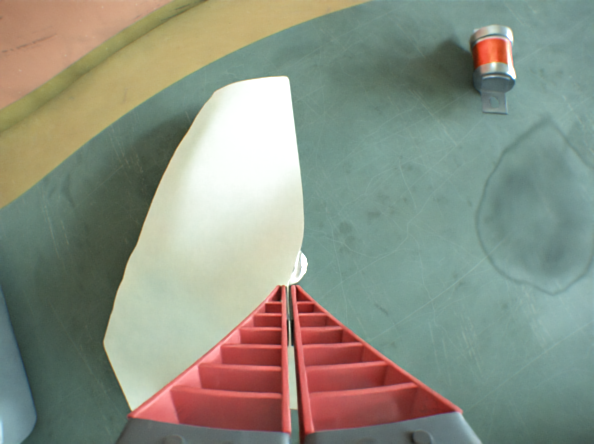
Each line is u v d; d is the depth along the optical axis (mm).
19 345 239
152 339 224
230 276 180
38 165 1167
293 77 253
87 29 1012
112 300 238
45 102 1207
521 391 202
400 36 253
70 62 1103
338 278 228
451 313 218
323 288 228
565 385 200
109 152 257
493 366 207
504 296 215
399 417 69
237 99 226
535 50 243
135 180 251
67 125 1180
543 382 201
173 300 203
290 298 138
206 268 185
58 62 1068
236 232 190
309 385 80
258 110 222
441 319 218
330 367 80
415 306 221
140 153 254
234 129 217
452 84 243
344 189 237
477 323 214
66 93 1210
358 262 229
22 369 230
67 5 901
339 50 254
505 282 217
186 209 201
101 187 253
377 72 249
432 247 226
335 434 52
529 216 222
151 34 1210
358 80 249
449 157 234
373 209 233
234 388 80
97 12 972
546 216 220
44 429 225
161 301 209
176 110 257
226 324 179
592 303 207
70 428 224
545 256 216
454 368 210
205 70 261
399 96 244
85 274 243
